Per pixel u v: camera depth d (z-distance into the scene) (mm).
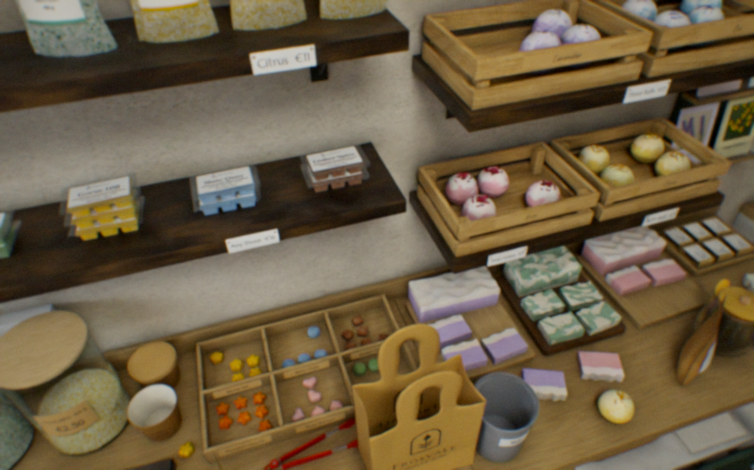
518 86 753
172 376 1101
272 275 1146
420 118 1005
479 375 1119
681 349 1171
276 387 1088
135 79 606
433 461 948
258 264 1113
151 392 1052
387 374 868
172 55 628
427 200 1038
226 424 1038
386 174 916
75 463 1006
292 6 683
